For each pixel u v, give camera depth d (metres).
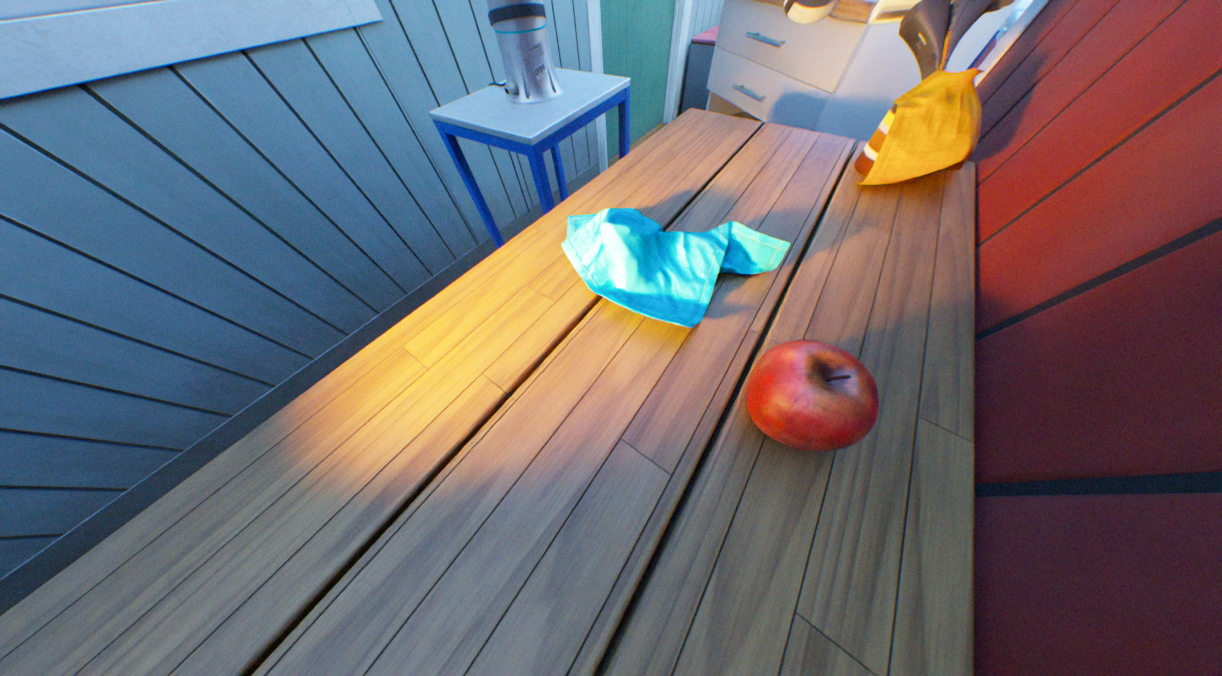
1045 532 0.141
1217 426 0.113
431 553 0.169
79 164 0.605
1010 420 0.183
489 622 0.151
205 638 0.152
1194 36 0.207
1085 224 0.207
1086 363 0.163
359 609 0.156
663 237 0.281
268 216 0.859
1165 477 0.119
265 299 0.940
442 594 0.158
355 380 0.238
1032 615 0.131
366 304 1.204
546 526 0.174
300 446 0.208
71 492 0.803
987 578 0.152
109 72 0.583
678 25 2.052
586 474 0.189
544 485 0.187
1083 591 0.121
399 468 0.197
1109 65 0.269
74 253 0.645
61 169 0.592
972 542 0.161
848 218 0.333
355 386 0.234
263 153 0.796
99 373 0.747
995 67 0.522
